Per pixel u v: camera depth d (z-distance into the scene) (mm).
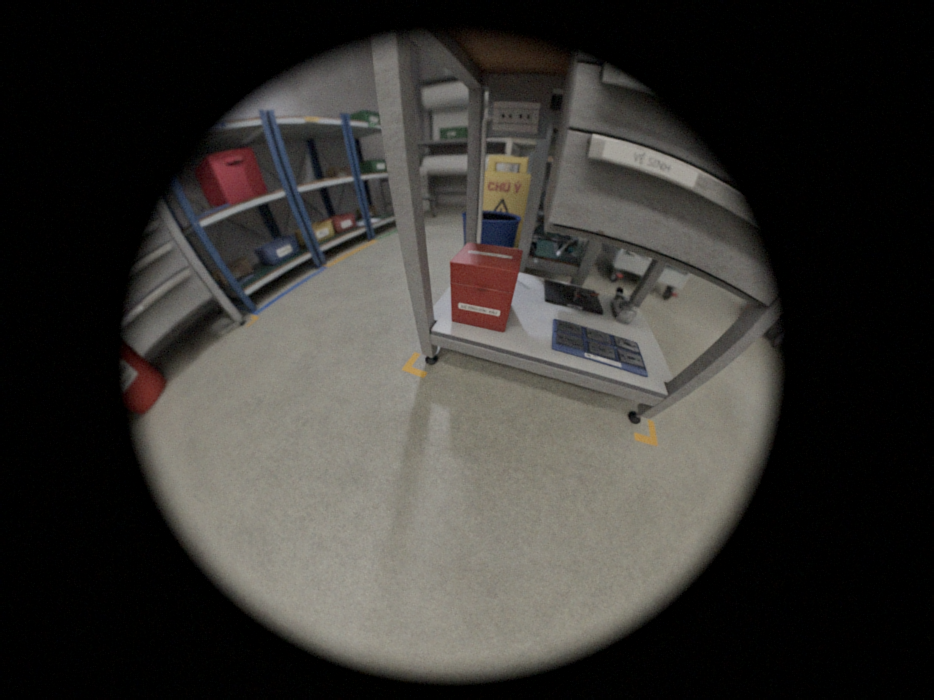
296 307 875
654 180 140
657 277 490
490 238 731
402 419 493
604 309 565
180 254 440
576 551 283
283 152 676
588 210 200
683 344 679
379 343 685
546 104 299
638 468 378
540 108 311
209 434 418
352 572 265
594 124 128
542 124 339
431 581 264
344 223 1340
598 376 395
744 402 445
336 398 532
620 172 153
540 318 525
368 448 440
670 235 171
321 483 377
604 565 254
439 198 2832
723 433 389
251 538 269
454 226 1840
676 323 788
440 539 317
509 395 539
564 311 550
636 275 1171
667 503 308
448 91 1446
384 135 202
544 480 387
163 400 472
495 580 264
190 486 304
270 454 408
